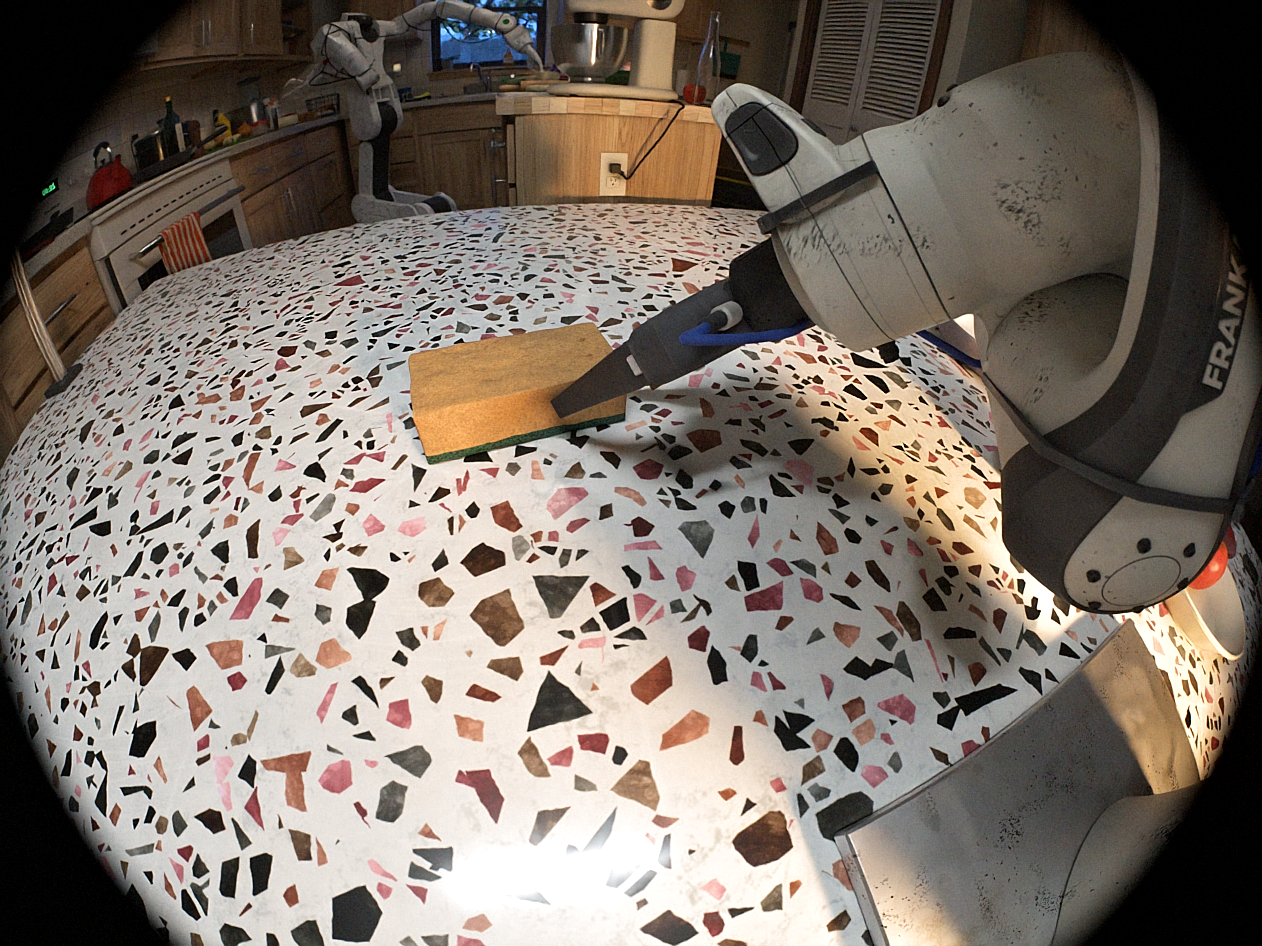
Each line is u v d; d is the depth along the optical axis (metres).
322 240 0.652
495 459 0.308
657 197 1.094
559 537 0.267
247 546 0.238
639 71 0.920
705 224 0.757
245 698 0.175
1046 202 0.094
